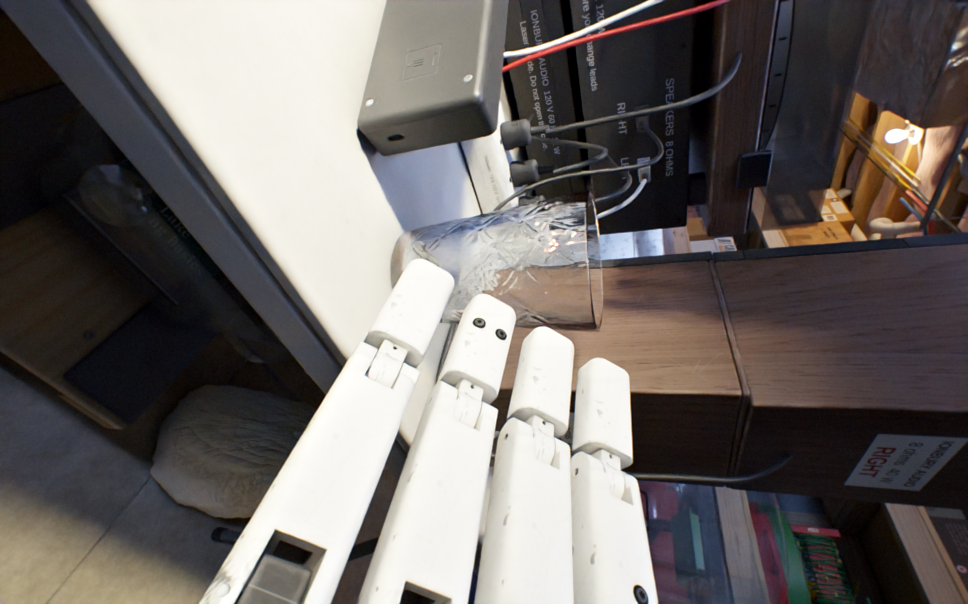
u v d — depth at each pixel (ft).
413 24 0.783
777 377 0.829
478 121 0.699
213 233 0.576
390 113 0.712
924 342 0.799
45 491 2.122
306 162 0.635
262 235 0.563
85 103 0.476
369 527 4.556
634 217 1.796
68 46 0.432
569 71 1.579
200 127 0.481
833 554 5.150
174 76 0.456
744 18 1.209
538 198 1.366
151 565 2.553
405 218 0.902
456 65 0.698
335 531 0.199
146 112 0.471
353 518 0.207
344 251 0.707
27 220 1.759
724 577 6.359
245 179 0.533
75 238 1.907
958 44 5.657
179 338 2.290
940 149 7.008
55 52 0.440
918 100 6.418
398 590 0.195
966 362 0.753
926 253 0.939
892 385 0.760
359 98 0.769
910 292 0.882
